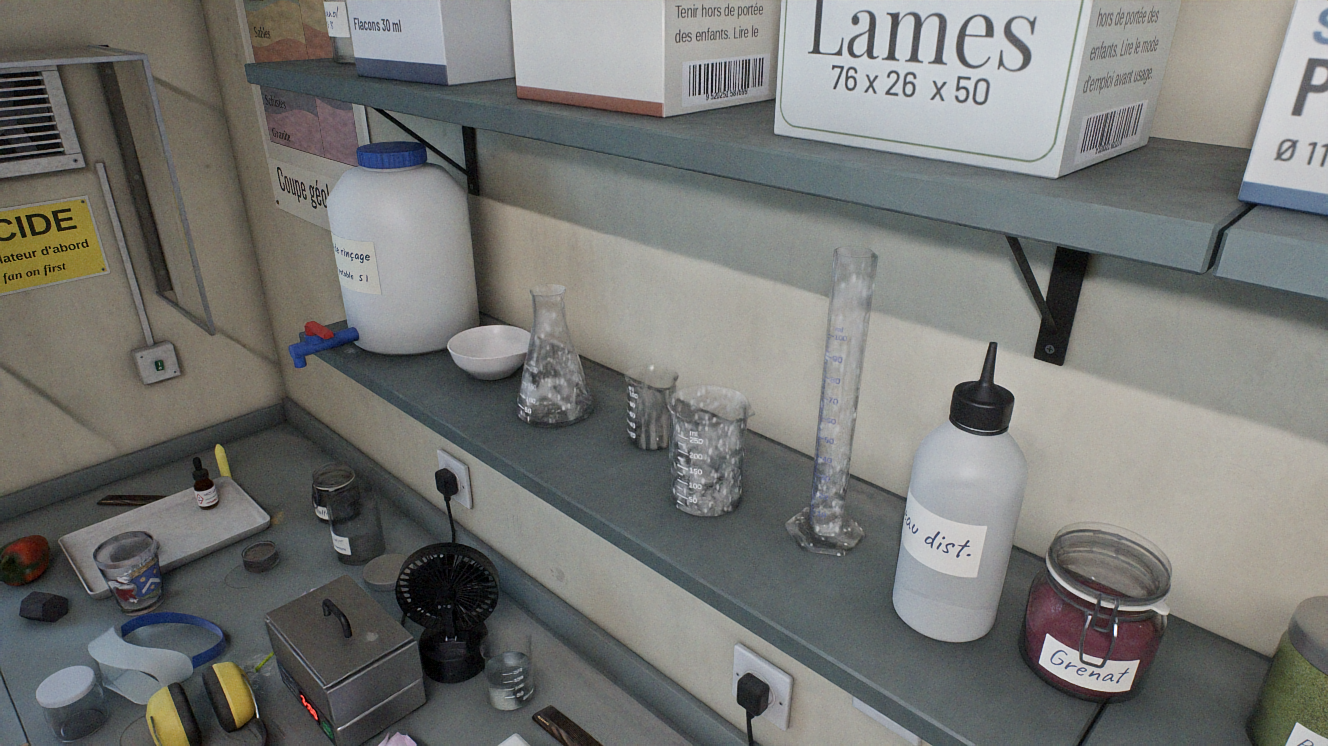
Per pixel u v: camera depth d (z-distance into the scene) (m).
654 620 1.122
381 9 0.770
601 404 0.921
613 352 0.999
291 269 1.638
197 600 1.358
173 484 1.669
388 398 0.963
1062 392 0.629
